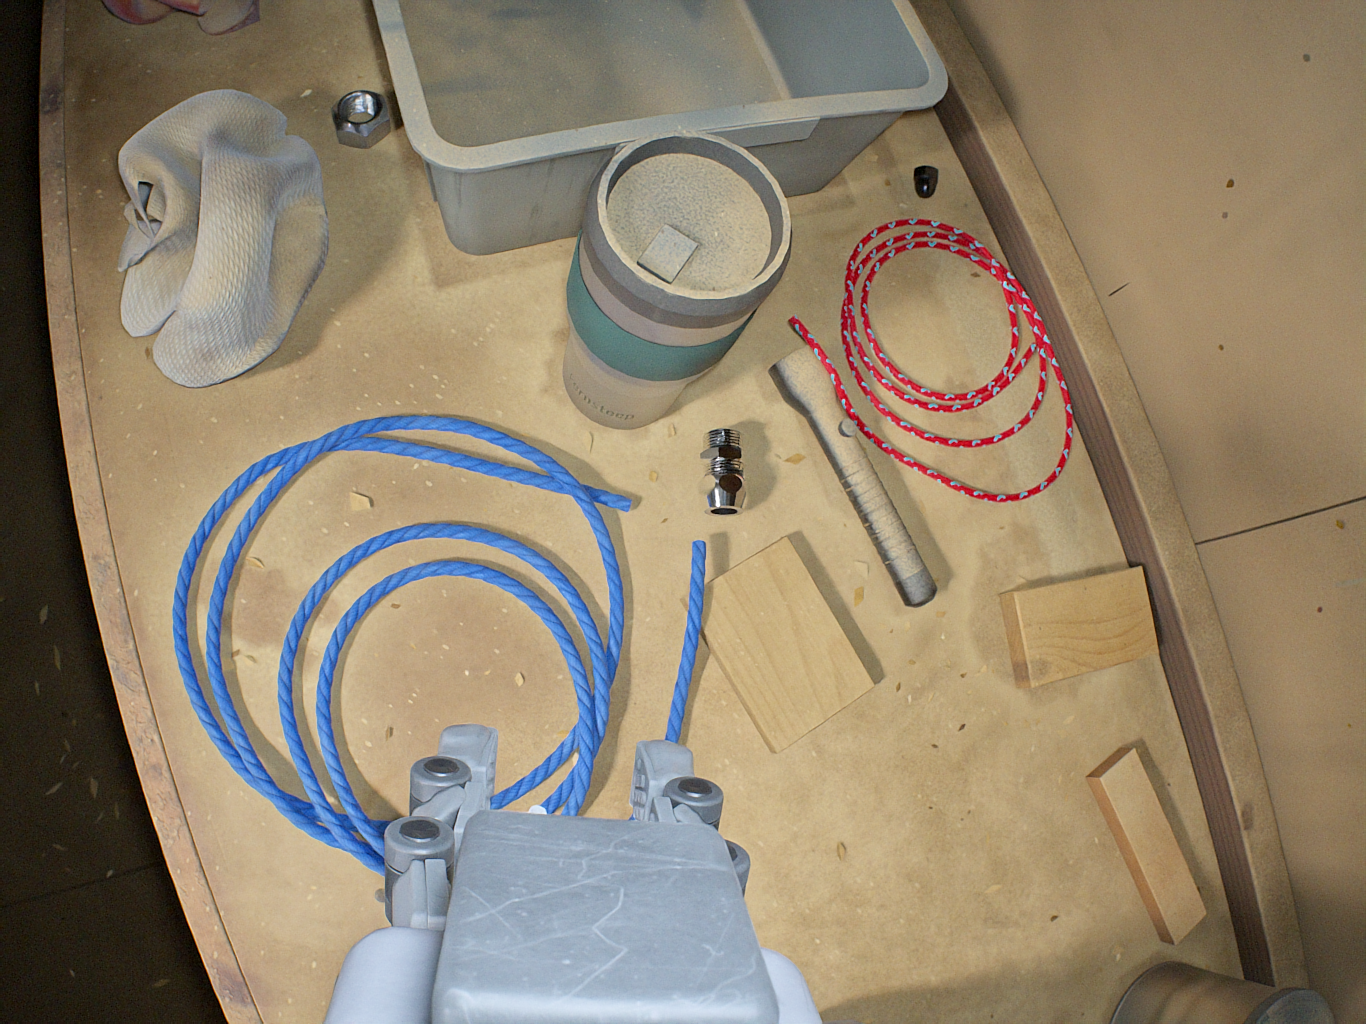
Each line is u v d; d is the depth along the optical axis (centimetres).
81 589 114.1
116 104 45.4
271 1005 38.6
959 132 59.2
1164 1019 45.8
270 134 43.1
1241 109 41.0
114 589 40.8
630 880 8.9
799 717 47.4
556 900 8.4
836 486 52.0
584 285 35.6
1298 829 50.8
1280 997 40.3
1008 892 49.7
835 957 46.4
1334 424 42.1
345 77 49.5
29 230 120.8
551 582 46.3
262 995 38.6
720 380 51.5
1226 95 41.5
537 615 46.3
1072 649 51.8
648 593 48.0
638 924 8.2
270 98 48.0
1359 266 37.6
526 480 46.8
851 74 50.4
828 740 48.8
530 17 53.2
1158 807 51.7
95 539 40.9
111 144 44.9
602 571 47.6
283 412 44.9
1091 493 56.8
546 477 47.0
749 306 33.5
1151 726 54.6
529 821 9.8
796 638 48.2
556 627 45.6
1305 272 41.0
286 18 49.3
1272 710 51.5
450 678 44.5
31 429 116.0
